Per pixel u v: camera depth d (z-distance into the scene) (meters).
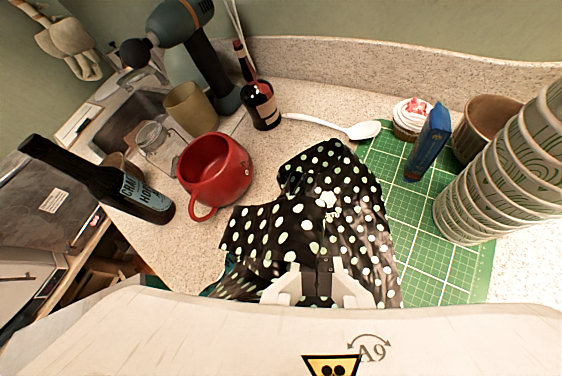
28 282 0.643
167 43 0.278
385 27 0.271
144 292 0.081
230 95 0.422
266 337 0.061
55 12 0.661
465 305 0.063
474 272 0.197
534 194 0.108
